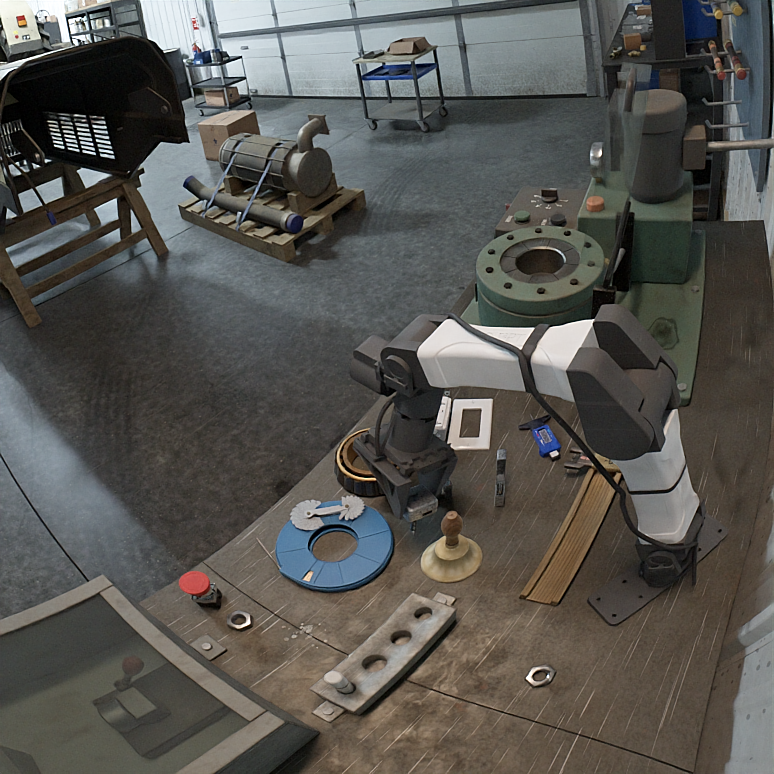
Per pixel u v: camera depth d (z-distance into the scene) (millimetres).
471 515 440
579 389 285
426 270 2368
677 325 629
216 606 332
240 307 2353
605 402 266
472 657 191
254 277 2634
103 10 10094
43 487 1165
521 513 414
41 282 2459
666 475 230
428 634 231
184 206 3536
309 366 1823
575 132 3585
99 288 2690
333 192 3340
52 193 4555
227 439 1452
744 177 1354
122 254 3123
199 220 3399
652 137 792
